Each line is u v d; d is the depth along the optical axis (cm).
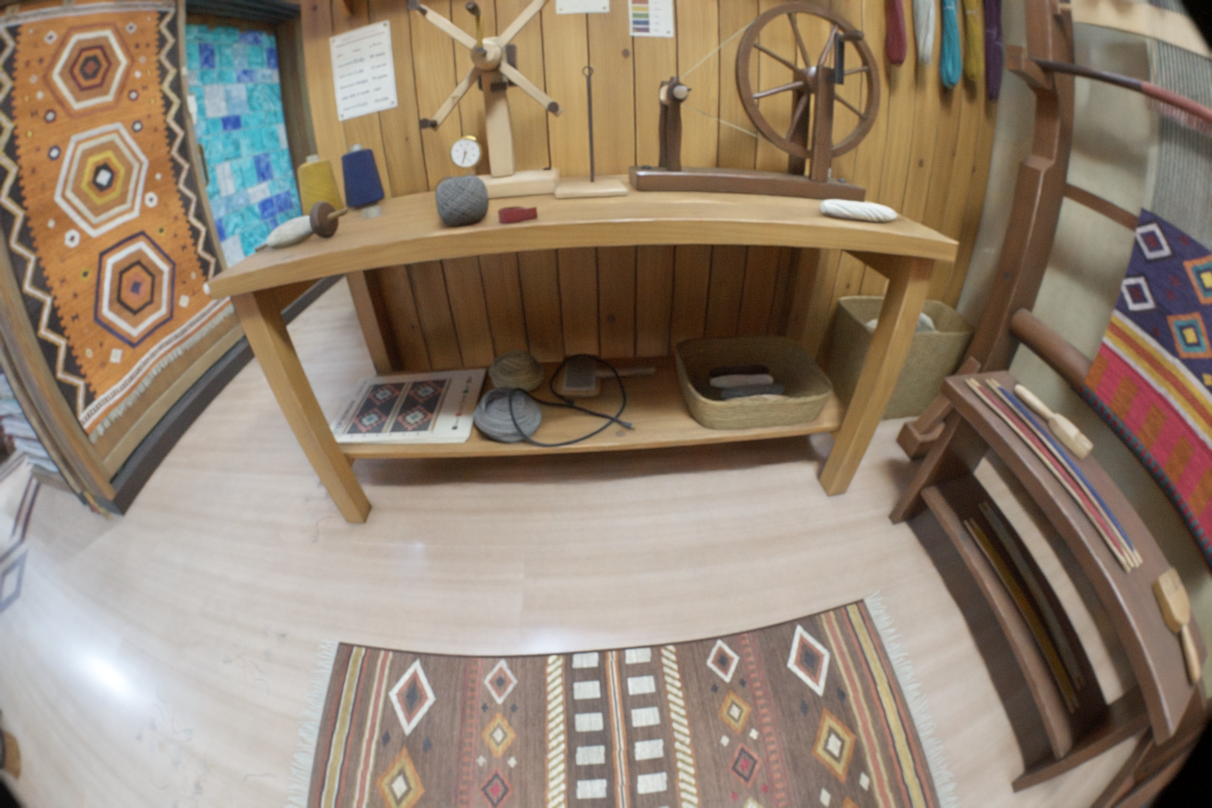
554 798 48.6
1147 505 38.2
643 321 128.5
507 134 78.5
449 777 50.7
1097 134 42.0
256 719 52.1
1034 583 50.2
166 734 39.5
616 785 50.4
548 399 109.8
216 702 51.9
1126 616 18.6
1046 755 24.6
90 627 51.2
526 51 83.1
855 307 125.0
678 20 78.7
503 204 72.7
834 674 61.9
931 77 79.0
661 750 55.3
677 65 86.5
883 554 83.2
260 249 67.7
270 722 52.6
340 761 49.4
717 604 79.9
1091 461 43.4
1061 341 62.0
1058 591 56.8
